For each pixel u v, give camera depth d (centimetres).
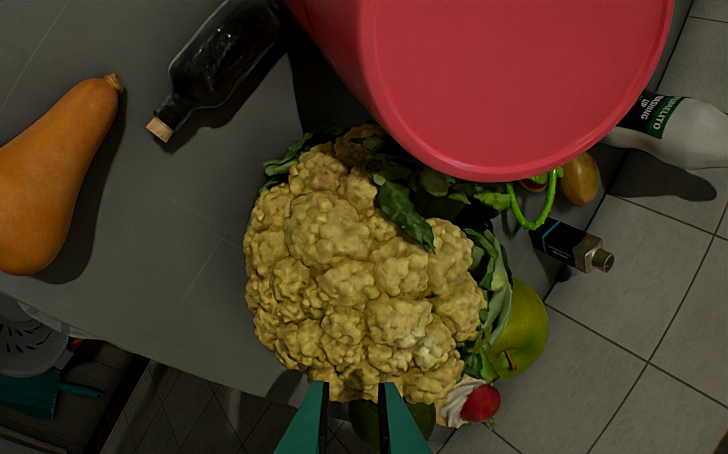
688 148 38.5
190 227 32.3
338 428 67.4
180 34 28.0
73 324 29.7
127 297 31.3
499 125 21.2
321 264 24.6
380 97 18.2
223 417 85.6
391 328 23.9
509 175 22.7
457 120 20.3
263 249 27.0
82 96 23.8
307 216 24.8
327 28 19.2
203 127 30.7
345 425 66.8
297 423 15.1
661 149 41.1
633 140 44.3
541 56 19.6
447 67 18.6
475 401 45.4
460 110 20.0
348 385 26.2
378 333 24.3
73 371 114.6
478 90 19.7
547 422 48.6
